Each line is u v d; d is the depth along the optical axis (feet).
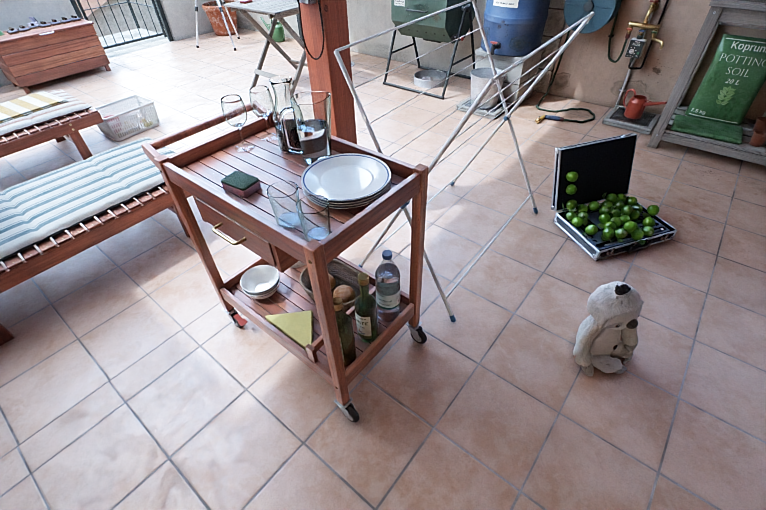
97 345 5.452
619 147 6.914
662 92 9.937
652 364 4.982
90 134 10.562
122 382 5.016
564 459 4.183
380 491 4.012
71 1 14.385
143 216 6.225
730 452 4.176
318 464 4.222
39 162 9.478
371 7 13.917
